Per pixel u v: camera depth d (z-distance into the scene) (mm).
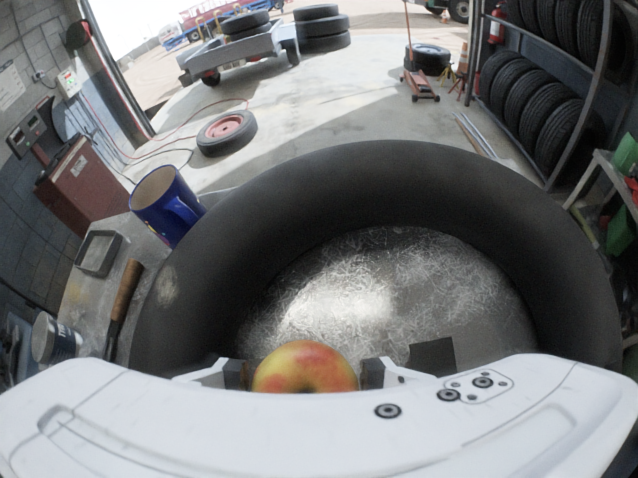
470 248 254
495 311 207
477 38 1282
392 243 277
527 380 51
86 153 1149
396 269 258
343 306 246
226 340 200
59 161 926
